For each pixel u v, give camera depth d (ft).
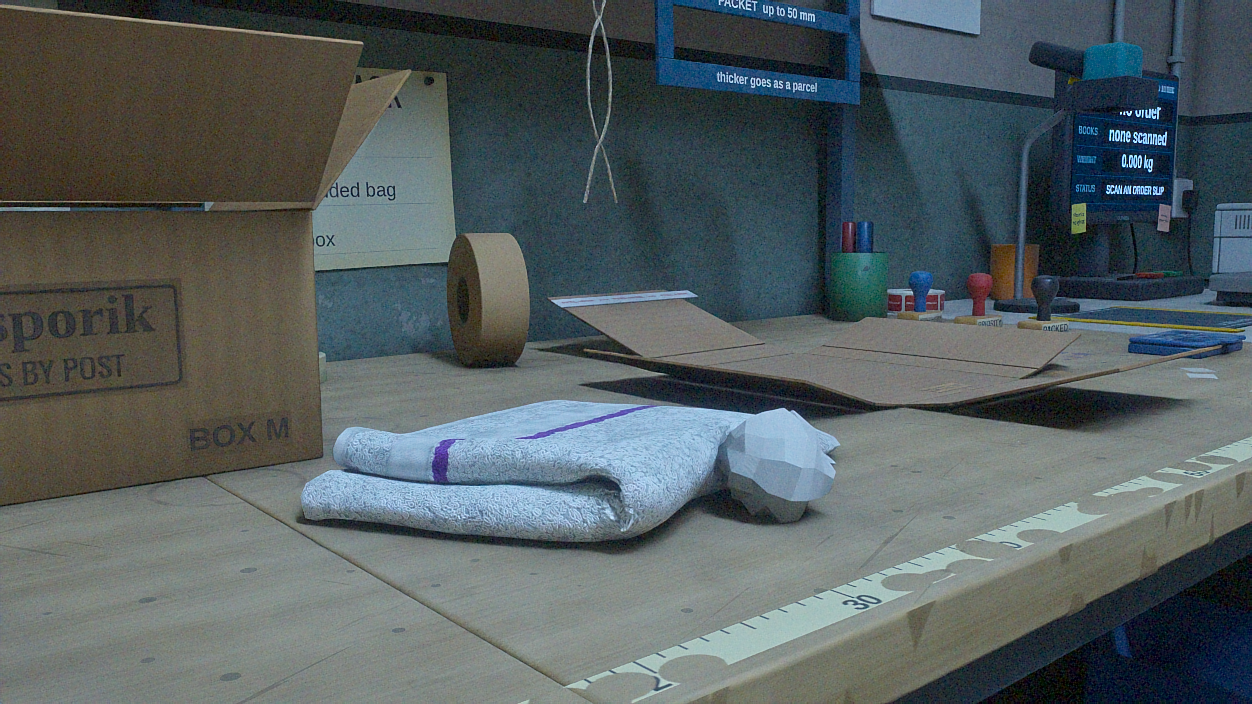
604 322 3.518
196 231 1.874
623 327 3.508
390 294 3.702
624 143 4.323
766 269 4.954
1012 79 6.178
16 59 1.496
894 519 1.609
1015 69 6.189
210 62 1.644
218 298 1.909
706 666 1.085
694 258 4.644
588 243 4.252
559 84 4.084
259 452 1.984
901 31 5.449
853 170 5.021
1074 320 4.601
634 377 3.089
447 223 3.808
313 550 1.482
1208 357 3.411
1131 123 6.065
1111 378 2.988
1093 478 1.849
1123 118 5.995
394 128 3.642
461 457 1.562
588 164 4.213
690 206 4.598
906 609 1.244
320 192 2.036
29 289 1.720
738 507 1.684
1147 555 1.661
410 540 1.525
